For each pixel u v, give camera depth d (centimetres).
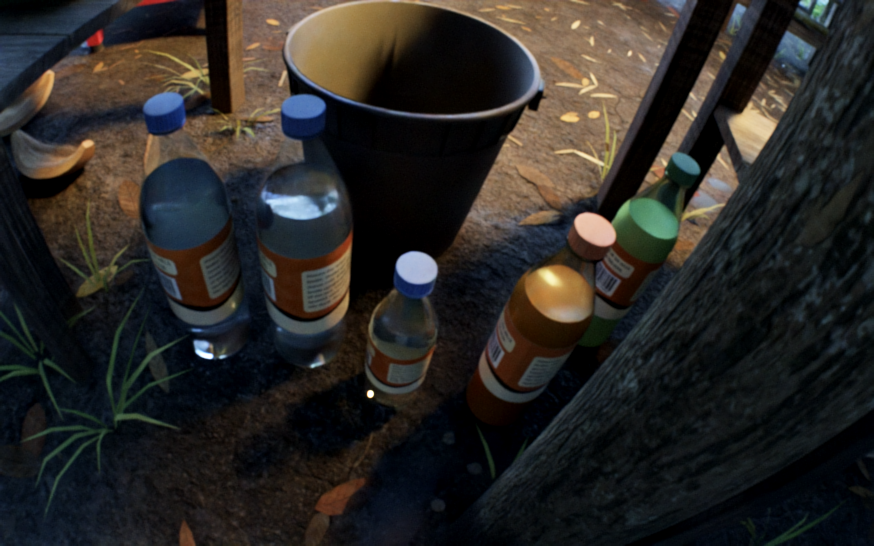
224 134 80.3
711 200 93.6
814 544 51.2
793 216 9.4
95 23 41.3
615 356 18.6
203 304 47.2
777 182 9.9
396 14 63.4
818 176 8.6
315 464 51.0
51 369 49.4
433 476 52.1
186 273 43.1
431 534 47.9
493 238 75.6
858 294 7.9
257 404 53.8
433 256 69.6
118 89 84.8
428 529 48.2
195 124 80.9
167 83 83.7
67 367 47.4
